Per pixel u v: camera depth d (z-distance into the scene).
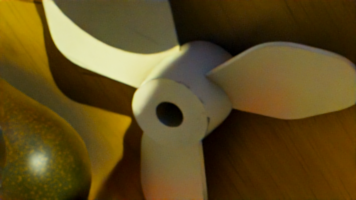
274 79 0.353
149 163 0.423
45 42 0.420
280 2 0.361
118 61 0.372
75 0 0.364
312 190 0.419
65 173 0.405
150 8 0.366
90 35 0.368
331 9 0.355
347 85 0.349
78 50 0.370
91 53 0.371
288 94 0.363
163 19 0.368
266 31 0.372
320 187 0.416
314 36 0.366
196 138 0.365
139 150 0.442
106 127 0.441
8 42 0.428
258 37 0.376
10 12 0.416
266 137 0.408
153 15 0.367
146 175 0.429
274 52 0.335
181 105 0.357
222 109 0.370
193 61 0.364
